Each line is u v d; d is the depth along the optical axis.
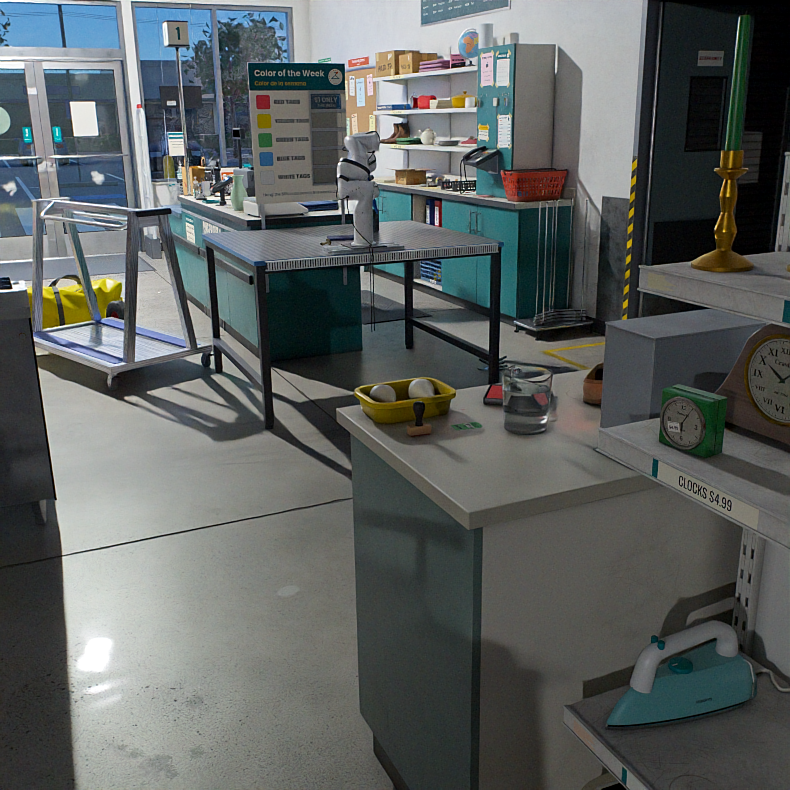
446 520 1.521
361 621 2.018
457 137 7.607
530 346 5.847
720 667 1.503
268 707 2.290
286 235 4.982
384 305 7.156
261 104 5.099
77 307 6.418
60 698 2.339
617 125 5.681
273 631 2.630
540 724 1.621
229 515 3.409
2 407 3.169
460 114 7.505
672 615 1.693
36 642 2.593
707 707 1.487
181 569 3.004
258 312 4.173
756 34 8.505
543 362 5.462
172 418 4.537
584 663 1.627
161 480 3.753
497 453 1.653
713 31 5.454
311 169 5.327
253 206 5.369
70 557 3.099
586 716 1.501
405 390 1.952
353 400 4.781
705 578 1.704
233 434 4.291
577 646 1.607
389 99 8.746
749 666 1.515
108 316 6.273
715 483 1.172
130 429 4.384
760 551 1.613
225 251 4.652
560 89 6.179
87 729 2.218
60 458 4.018
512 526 1.466
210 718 2.251
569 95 6.095
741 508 1.131
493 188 6.494
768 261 1.358
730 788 1.335
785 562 1.575
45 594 2.857
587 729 1.465
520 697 1.581
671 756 1.403
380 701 1.974
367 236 4.315
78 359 5.195
